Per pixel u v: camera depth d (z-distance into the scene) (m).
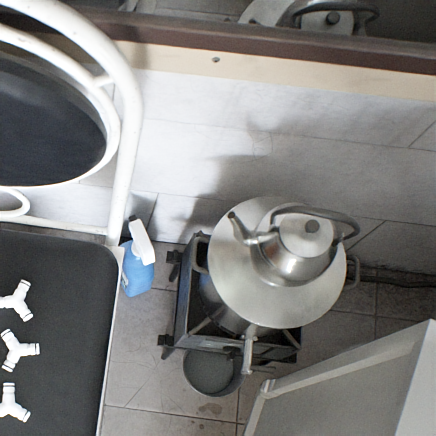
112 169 1.257
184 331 1.238
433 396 0.770
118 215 1.023
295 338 1.260
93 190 1.366
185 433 1.512
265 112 0.989
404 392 0.782
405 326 1.553
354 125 0.989
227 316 1.127
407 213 1.264
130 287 1.511
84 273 1.089
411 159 1.063
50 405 1.042
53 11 0.618
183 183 1.274
